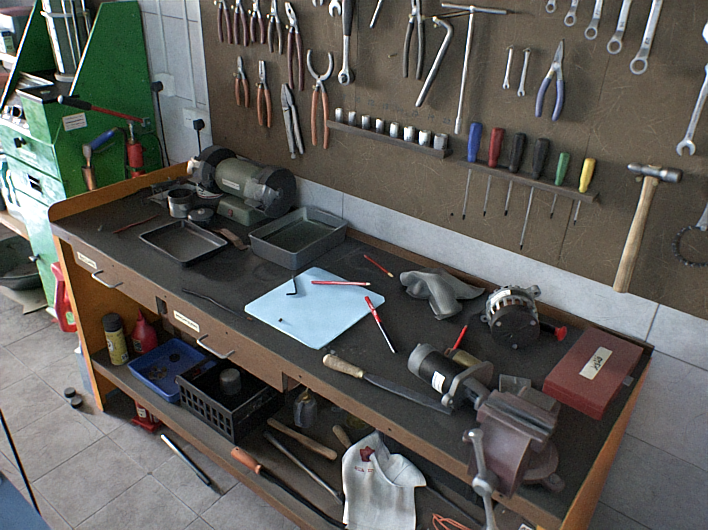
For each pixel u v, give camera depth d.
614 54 1.220
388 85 1.600
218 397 2.089
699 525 1.570
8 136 2.320
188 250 1.821
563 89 1.299
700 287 1.295
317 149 1.861
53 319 2.802
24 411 2.371
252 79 1.921
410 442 1.213
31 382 2.518
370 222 1.891
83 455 2.189
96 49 2.112
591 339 1.433
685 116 1.183
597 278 1.438
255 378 2.115
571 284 1.529
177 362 2.250
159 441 2.260
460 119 1.487
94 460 2.171
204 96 2.167
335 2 1.587
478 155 1.511
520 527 1.462
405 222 1.799
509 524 1.468
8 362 2.623
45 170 2.231
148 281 1.672
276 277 1.709
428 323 1.538
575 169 1.367
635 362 1.382
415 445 1.207
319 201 2.002
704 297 1.298
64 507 1.996
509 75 1.378
